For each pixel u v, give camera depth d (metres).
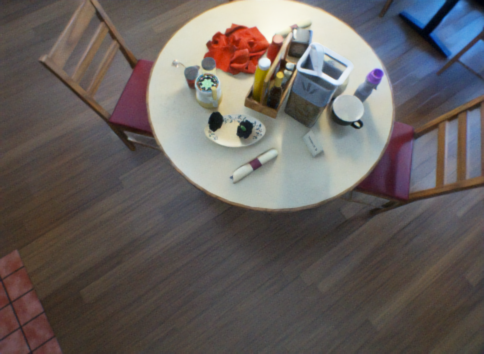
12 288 1.537
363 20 2.260
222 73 1.142
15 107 1.901
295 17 1.251
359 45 1.213
